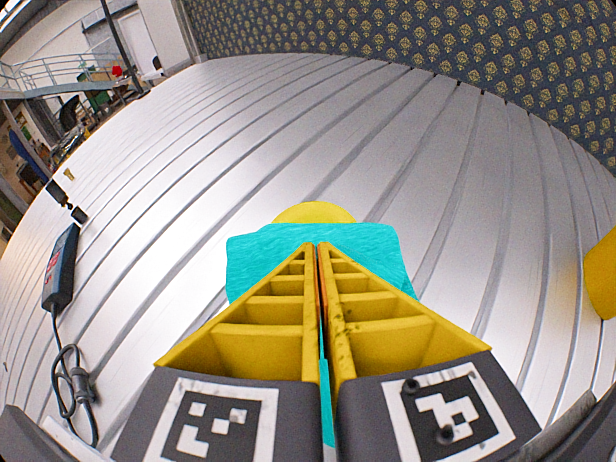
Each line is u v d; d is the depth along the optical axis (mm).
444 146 213
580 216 137
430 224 162
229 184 215
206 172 233
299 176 207
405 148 215
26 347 120
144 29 1321
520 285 121
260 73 427
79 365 111
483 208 163
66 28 2247
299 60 454
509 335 105
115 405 102
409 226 163
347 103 283
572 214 149
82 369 108
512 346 101
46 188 161
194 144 285
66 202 197
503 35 197
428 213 168
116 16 3722
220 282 157
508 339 104
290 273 82
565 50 117
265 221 183
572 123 198
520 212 155
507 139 234
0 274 235
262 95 338
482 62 269
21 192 2481
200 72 581
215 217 193
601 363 55
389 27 331
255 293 62
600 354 61
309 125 258
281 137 250
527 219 150
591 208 138
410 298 55
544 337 95
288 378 50
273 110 296
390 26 327
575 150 200
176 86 538
